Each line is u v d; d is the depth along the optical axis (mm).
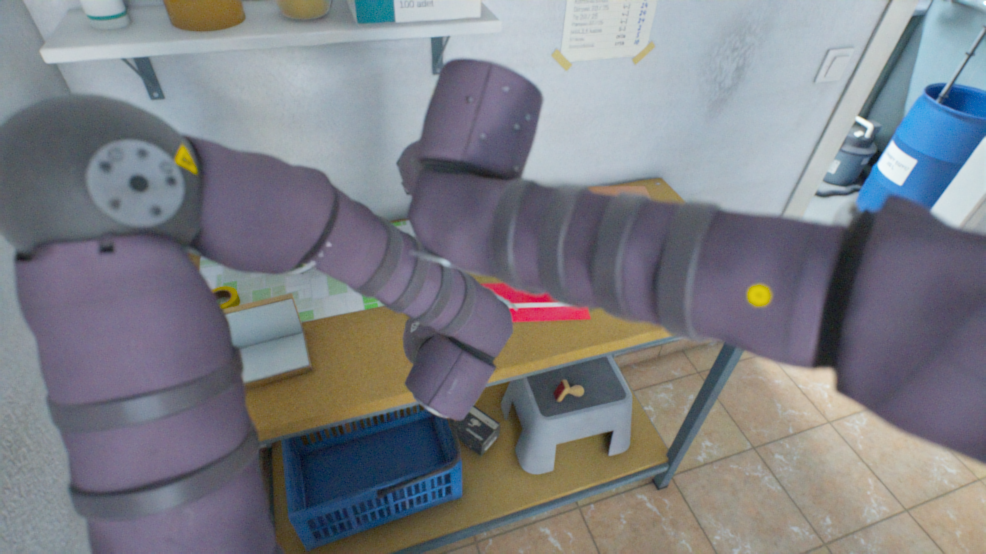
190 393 287
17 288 270
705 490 1726
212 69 926
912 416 189
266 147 1049
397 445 1593
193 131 984
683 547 1593
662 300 242
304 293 1059
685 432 1495
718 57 1262
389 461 1555
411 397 913
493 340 537
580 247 268
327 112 1043
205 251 334
